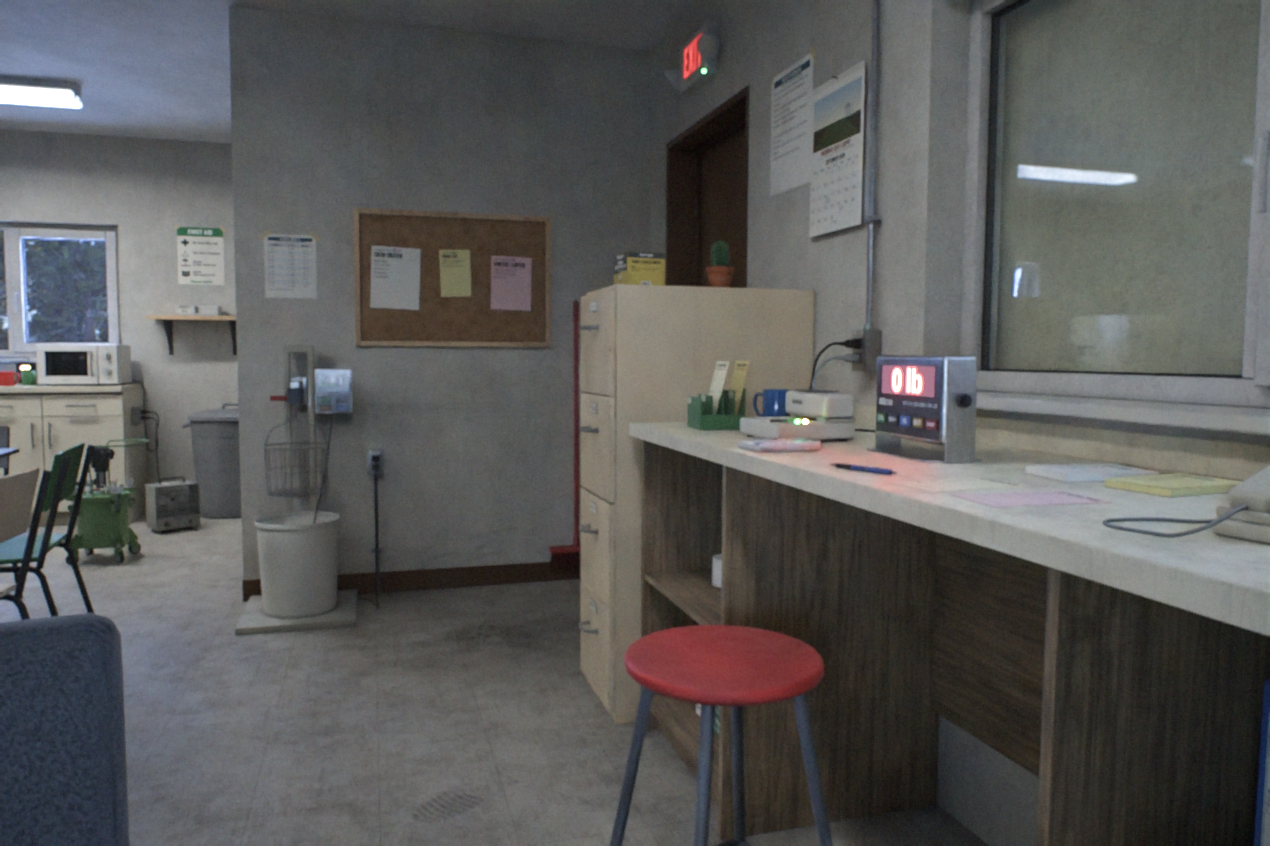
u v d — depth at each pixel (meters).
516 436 4.270
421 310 4.091
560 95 4.214
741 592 2.004
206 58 4.457
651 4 3.753
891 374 1.777
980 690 1.991
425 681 3.016
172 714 2.723
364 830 2.067
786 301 2.736
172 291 6.223
